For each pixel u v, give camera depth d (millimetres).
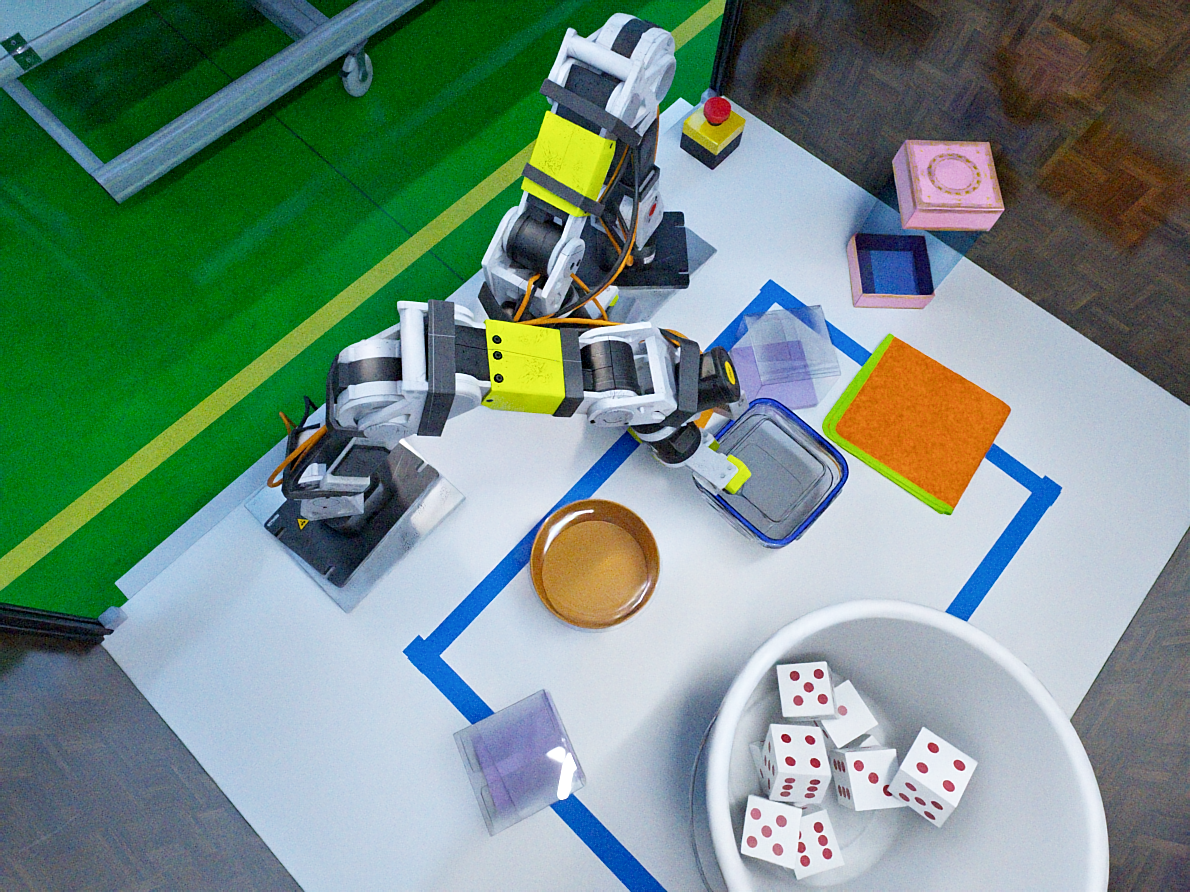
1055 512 898
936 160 828
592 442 920
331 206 1977
